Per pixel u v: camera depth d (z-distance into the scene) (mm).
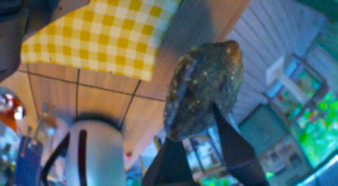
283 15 962
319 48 1270
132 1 168
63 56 190
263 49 1278
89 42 193
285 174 1564
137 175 2798
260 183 76
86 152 235
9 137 171
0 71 53
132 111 342
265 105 2202
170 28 219
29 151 268
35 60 167
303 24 1084
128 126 383
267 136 1874
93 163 226
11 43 54
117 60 234
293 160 1497
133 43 220
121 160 294
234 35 1073
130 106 327
